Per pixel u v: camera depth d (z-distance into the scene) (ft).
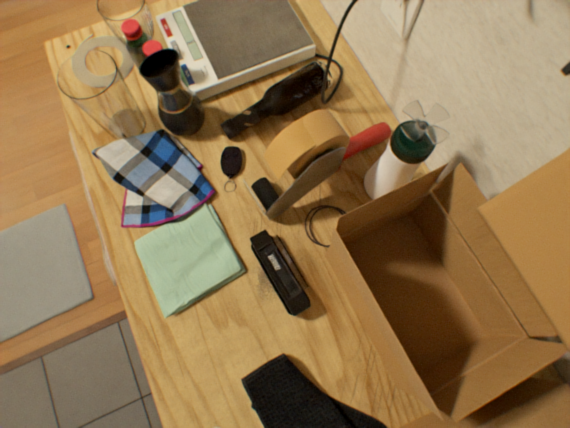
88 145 2.102
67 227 4.823
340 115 2.151
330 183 2.017
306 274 1.862
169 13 2.269
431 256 1.877
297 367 1.666
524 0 1.125
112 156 1.973
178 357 1.743
